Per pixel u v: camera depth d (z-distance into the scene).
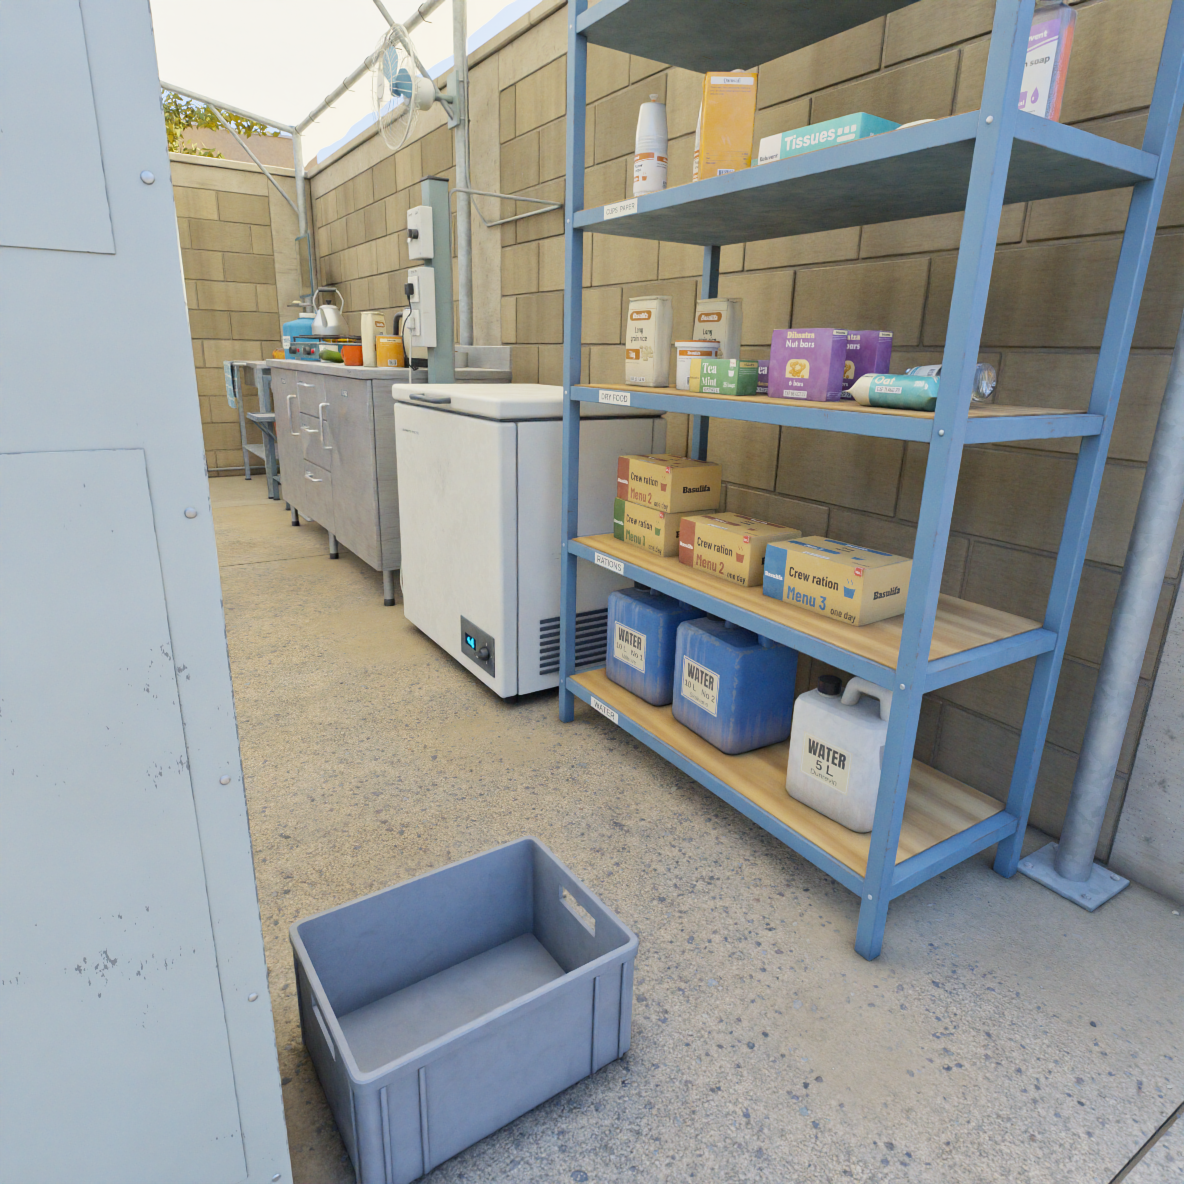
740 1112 1.036
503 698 2.252
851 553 1.447
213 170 5.352
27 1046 0.621
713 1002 1.211
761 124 2.053
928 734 1.878
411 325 2.690
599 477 2.135
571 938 1.211
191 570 0.597
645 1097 1.054
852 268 1.878
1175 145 1.308
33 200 0.490
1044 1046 1.148
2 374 0.505
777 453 2.169
